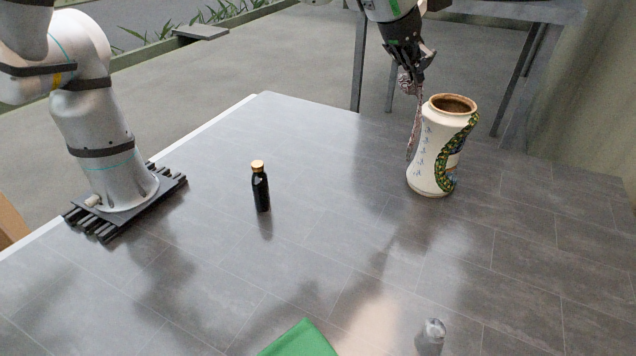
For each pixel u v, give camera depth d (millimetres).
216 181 949
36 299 657
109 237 766
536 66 1606
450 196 913
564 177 987
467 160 1048
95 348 585
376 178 970
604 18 1810
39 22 511
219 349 586
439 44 4833
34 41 523
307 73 3898
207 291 675
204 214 845
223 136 1138
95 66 647
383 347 593
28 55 531
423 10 592
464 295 676
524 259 750
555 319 640
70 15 617
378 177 974
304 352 576
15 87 534
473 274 716
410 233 805
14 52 518
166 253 748
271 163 1020
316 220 834
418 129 781
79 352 580
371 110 3191
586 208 884
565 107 1984
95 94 662
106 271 709
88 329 611
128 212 797
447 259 746
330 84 3659
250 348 588
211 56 4299
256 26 5566
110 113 695
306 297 667
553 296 678
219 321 626
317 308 649
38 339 597
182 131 2837
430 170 862
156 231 798
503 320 636
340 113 1281
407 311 647
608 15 1761
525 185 955
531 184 959
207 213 848
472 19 5676
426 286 691
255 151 1070
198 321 626
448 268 727
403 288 687
